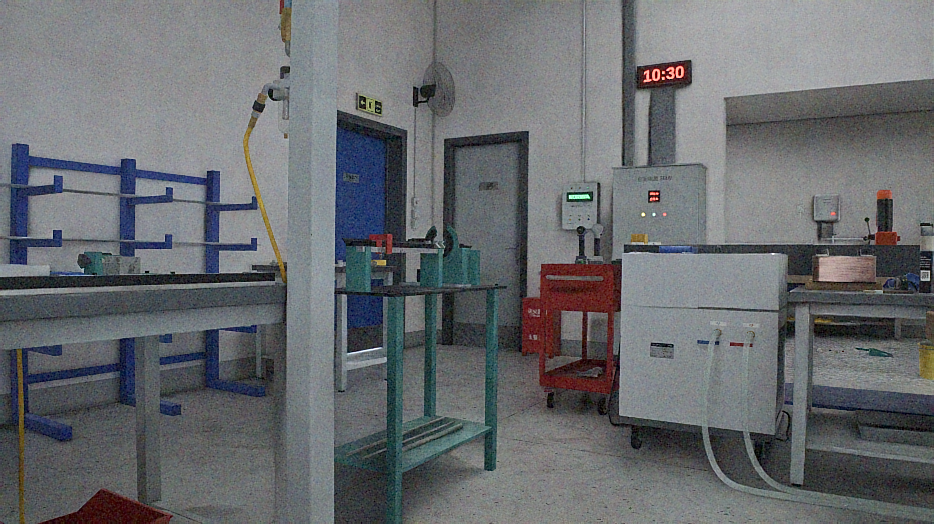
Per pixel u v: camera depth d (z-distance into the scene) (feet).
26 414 10.588
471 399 13.490
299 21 4.733
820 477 8.619
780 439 10.437
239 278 4.523
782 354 10.180
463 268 8.646
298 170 4.735
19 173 10.559
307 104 4.689
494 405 8.927
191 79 13.849
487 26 21.033
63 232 11.540
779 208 27.255
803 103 24.065
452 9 21.727
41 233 11.196
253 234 15.461
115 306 3.660
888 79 15.270
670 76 17.887
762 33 16.756
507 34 20.657
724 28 17.251
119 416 11.438
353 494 7.947
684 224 16.827
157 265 13.244
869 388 14.754
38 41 11.035
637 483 8.450
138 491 6.032
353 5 18.430
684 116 17.830
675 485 8.369
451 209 21.896
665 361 9.589
